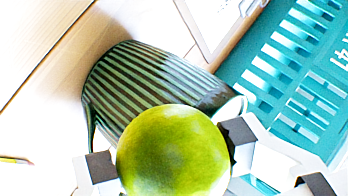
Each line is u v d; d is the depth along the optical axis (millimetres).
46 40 244
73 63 279
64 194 372
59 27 247
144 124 145
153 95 270
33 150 295
